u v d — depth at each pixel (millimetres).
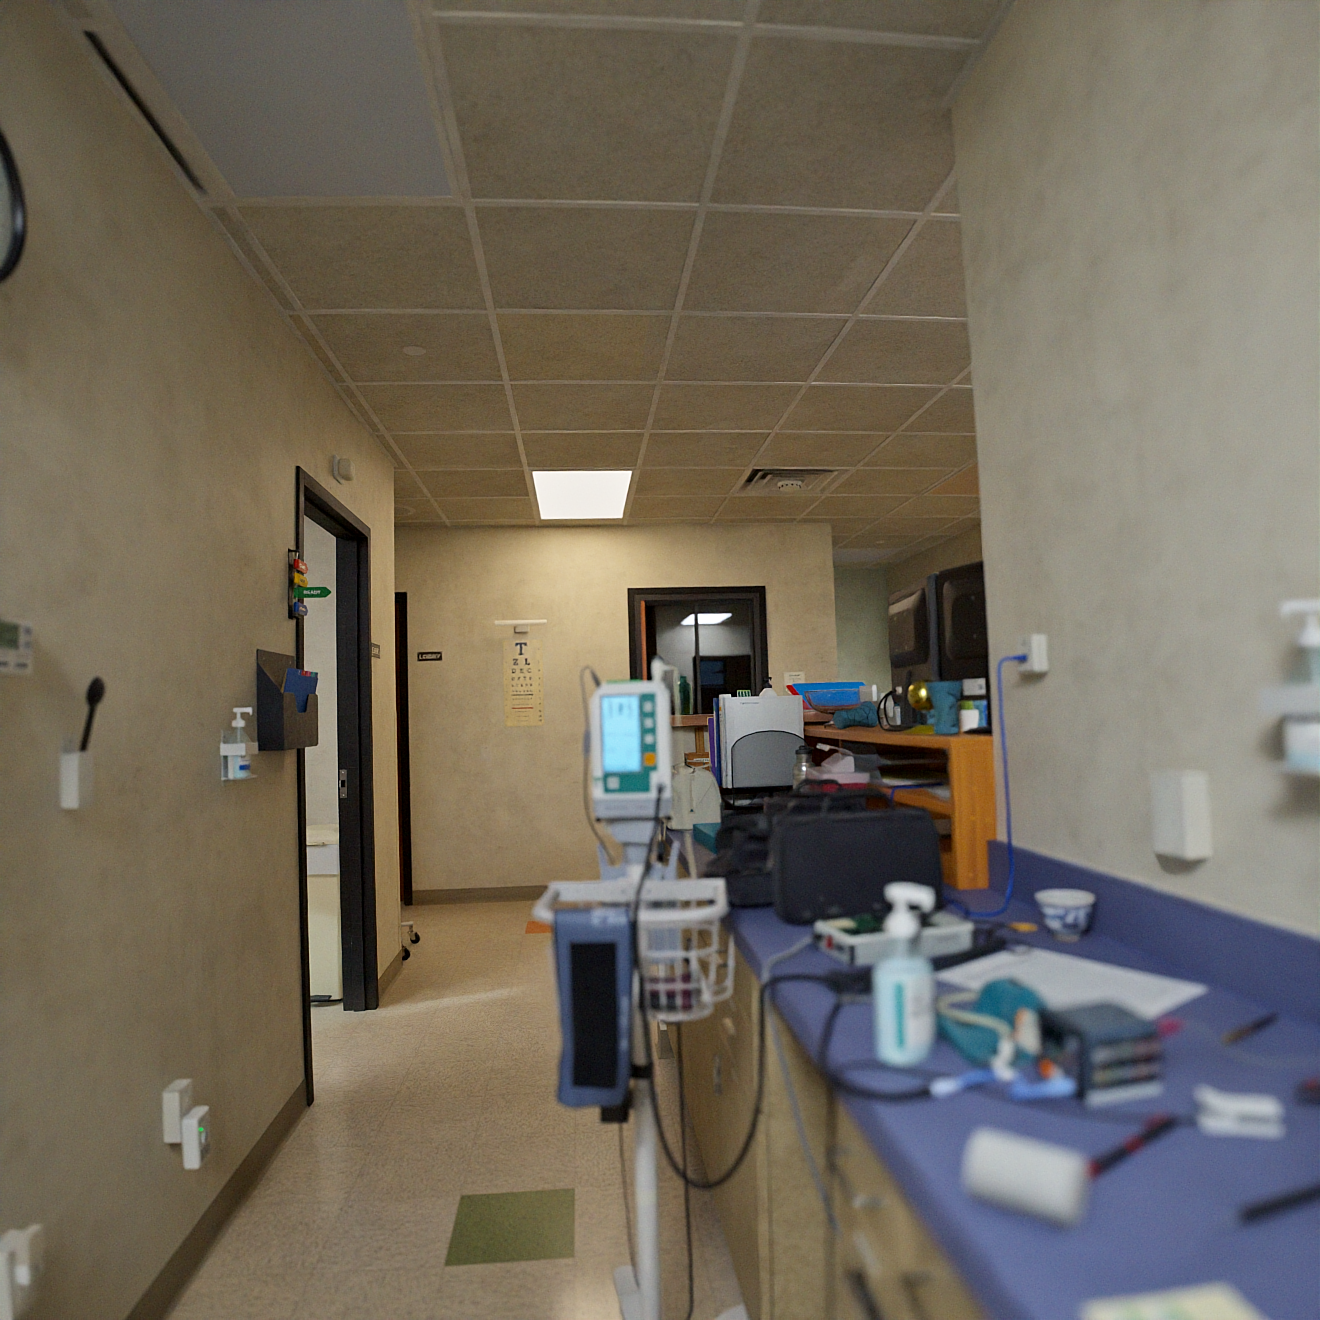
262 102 1725
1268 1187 619
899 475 4926
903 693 2139
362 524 3703
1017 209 1564
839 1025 1013
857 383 3476
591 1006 1284
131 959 1701
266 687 2458
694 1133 2524
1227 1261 538
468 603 5908
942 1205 631
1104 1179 651
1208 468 1107
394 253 2372
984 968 1204
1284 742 930
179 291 1981
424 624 5871
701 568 6077
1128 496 1280
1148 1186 636
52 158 1457
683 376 3362
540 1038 3321
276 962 2535
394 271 2471
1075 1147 703
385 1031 3421
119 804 1684
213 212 2120
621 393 3525
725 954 1745
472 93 1747
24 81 1364
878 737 2117
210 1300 1774
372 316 2750
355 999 3662
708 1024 2014
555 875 5855
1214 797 1112
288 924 2656
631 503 5409
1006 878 1641
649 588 6021
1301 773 967
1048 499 1506
